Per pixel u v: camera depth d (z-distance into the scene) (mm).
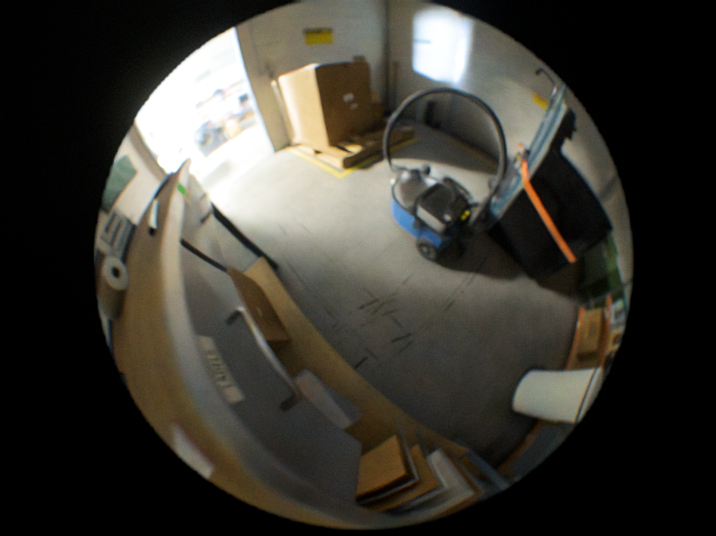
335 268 1044
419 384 737
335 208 1246
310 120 1206
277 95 1105
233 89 2299
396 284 987
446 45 590
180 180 180
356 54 1053
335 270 1039
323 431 140
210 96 1819
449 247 1073
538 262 767
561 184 359
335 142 1429
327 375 615
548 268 697
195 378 56
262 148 1931
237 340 170
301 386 542
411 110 2087
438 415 631
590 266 625
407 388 733
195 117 2097
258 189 1444
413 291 965
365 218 1192
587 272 663
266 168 1613
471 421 565
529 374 582
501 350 751
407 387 735
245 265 1082
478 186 1349
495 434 448
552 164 348
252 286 675
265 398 126
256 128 2639
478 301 908
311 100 960
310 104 1010
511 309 856
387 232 1136
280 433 91
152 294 67
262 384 144
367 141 1445
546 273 733
